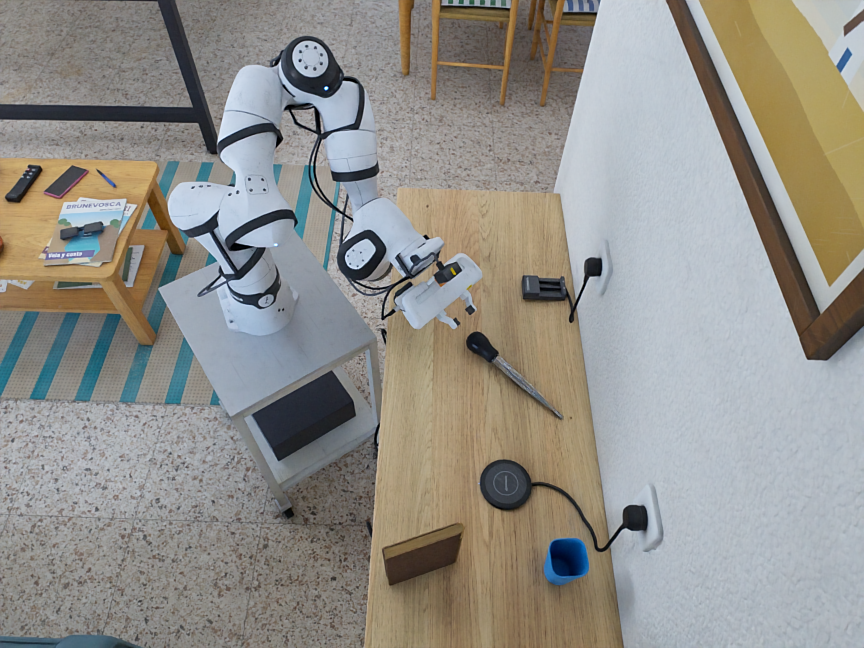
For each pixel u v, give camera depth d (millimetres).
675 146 871
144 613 1744
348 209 2694
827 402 523
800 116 560
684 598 795
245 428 1411
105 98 3085
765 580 608
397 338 1359
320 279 1566
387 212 1264
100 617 1733
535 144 2994
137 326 2150
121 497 1934
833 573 506
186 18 3537
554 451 1220
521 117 3111
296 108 1290
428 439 1225
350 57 3361
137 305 2118
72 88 3125
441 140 2984
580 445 1229
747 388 657
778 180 594
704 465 753
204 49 3360
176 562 1829
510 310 1414
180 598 1772
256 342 1451
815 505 534
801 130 558
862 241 474
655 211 944
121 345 2250
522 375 1317
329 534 1895
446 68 3334
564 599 1062
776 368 603
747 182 632
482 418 1255
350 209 2695
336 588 1806
